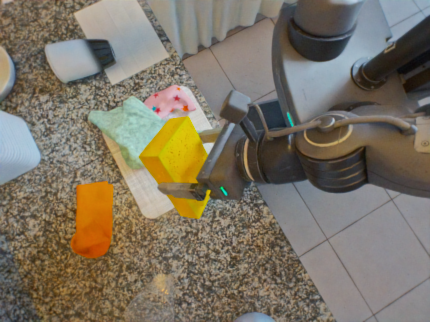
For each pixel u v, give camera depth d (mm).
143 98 581
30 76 585
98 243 513
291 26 548
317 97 553
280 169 249
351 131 203
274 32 636
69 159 556
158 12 1127
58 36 603
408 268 1437
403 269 1436
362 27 582
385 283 1422
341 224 1470
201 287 518
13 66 574
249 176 280
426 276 1432
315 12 487
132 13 615
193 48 1491
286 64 565
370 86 552
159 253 527
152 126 543
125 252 526
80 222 524
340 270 1429
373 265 1436
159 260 525
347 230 1465
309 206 1484
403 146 177
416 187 181
